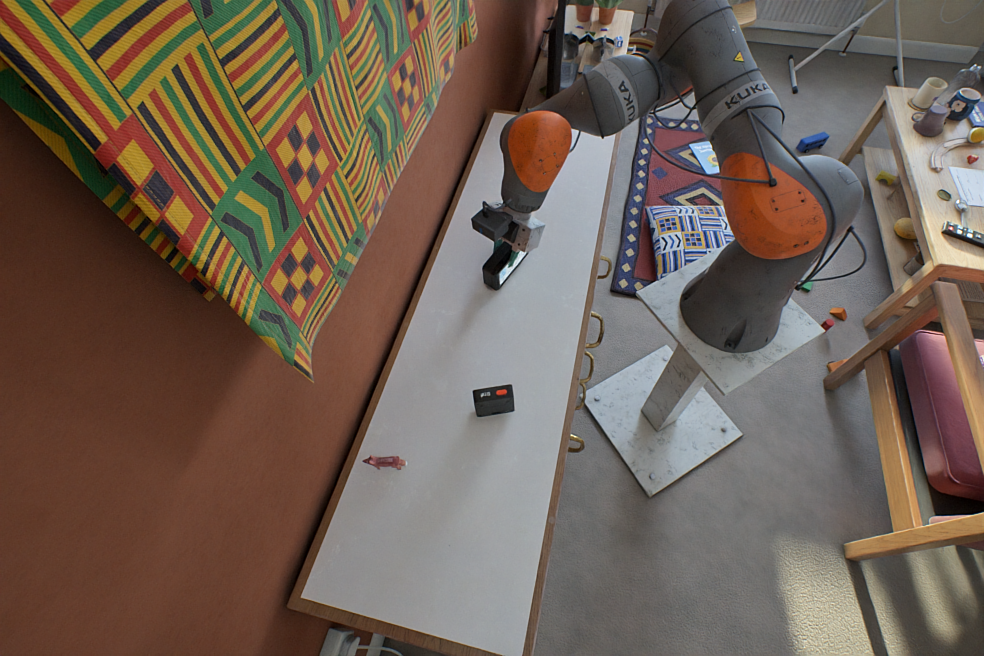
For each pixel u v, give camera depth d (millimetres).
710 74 904
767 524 1613
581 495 1672
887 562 1547
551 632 1462
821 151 2593
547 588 1524
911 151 1932
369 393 1048
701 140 2648
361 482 925
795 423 1796
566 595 1513
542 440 963
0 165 338
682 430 1776
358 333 942
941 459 1302
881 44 3021
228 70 410
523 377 1037
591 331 2021
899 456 1405
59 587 436
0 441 369
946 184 1830
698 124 2714
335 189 605
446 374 1044
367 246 913
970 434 1316
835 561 1551
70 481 429
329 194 595
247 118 441
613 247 2261
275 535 778
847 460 1721
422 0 750
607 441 1771
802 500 1651
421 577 838
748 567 1546
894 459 1423
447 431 976
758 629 1457
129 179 333
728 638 1447
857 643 1435
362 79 624
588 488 1684
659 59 1000
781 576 1531
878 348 1583
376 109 677
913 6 2836
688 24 898
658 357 1937
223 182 427
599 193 1329
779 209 813
